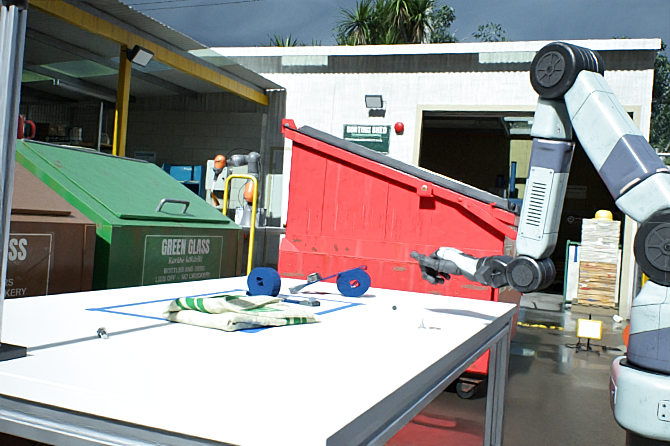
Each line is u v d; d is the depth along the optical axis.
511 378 4.592
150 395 0.658
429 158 14.374
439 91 9.566
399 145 9.741
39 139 9.184
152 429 0.644
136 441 0.662
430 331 1.195
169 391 0.677
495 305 1.719
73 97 11.265
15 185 1.678
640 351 1.027
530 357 5.447
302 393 0.705
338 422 0.613
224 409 0.628
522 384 4.435
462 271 1.342
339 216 4.168
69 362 0.770
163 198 2.277
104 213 1.861
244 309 1.137
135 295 1.395
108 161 2.316
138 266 1.938
